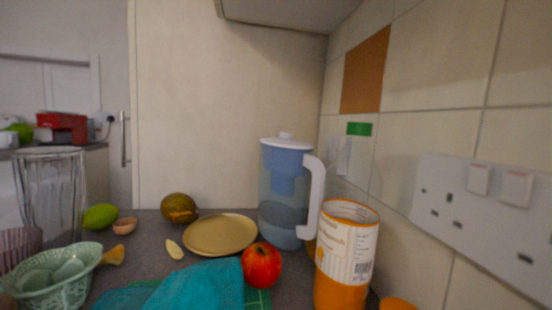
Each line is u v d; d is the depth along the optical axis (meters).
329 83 0.550
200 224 0.479
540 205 0.131
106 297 0.275
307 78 0.589
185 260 0.363
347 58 0.455
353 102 0.420
